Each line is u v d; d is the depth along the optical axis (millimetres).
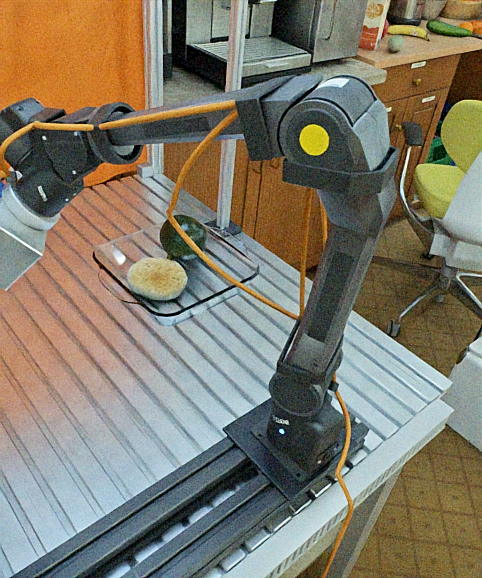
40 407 738
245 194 1733
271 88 419
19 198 593
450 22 2557
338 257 471
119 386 779
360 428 709
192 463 646
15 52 984
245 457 660
